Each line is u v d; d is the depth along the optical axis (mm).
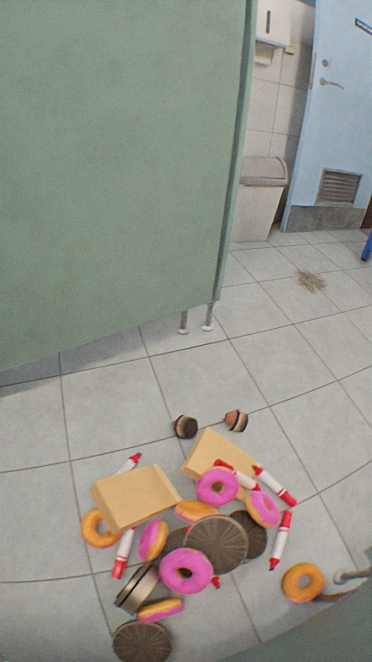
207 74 467
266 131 1435
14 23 251
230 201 736
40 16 262
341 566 504
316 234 1836
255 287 1321
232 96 523
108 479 608
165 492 653
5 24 244
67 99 399
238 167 668
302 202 1666
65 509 620
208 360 996
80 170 502
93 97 417
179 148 563
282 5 784
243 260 1495
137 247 685
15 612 401
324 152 1446
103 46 354
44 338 719
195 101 502
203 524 499
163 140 536
